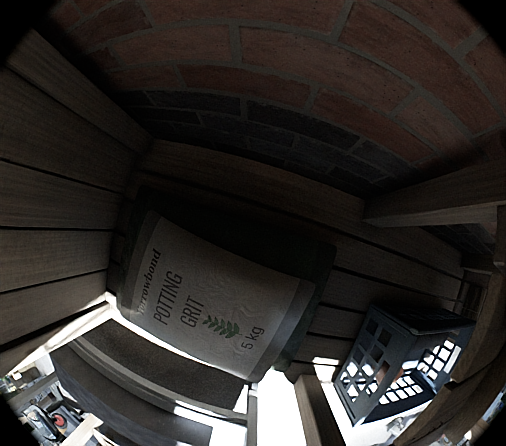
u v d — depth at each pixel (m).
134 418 0.249
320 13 0.084
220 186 0.436
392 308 0.400
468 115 0.088
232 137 0.438
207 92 0.272
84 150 0.250
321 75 0.171
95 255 0.369
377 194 0.469
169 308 0.300
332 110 0.232
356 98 0.189
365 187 0.460
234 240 0.360
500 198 0.073
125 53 0.157
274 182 0.435
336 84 0.177
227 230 0.365
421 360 0.396
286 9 0.089
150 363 0.558
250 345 0.301
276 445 0.542
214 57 0.181
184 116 0.378
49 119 0.134
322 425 0.229
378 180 0.391
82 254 0.319
